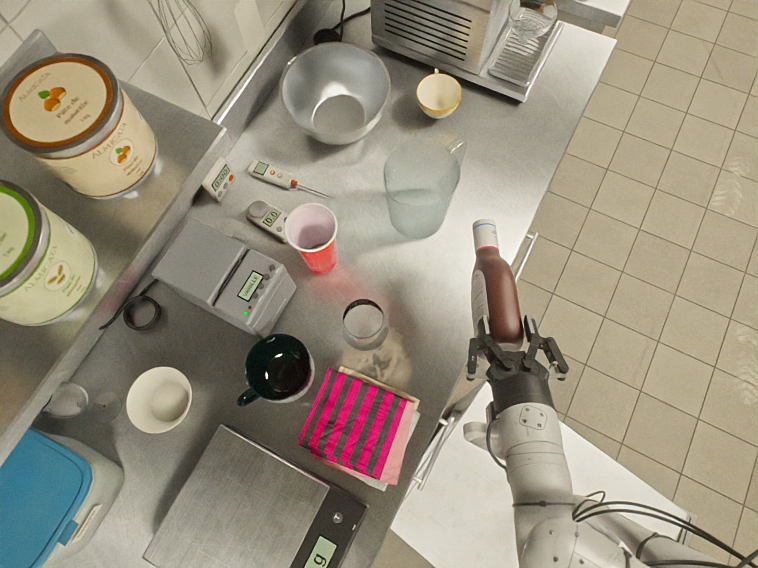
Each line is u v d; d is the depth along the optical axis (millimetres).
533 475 589
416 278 1092
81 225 646
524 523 600
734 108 2239
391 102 1240
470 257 1103
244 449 919
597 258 2039
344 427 980
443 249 1111
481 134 1202
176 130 687
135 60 886
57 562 940
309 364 947
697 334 1928
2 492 838
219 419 1011
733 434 1811
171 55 957
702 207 2094
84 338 612
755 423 1820
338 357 1042
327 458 969
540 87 1238
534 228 2091
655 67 2324
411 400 999
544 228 2090
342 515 896
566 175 2164
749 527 1716
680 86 2287
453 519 1107
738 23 2385
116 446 1002
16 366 590
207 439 1000
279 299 1015
